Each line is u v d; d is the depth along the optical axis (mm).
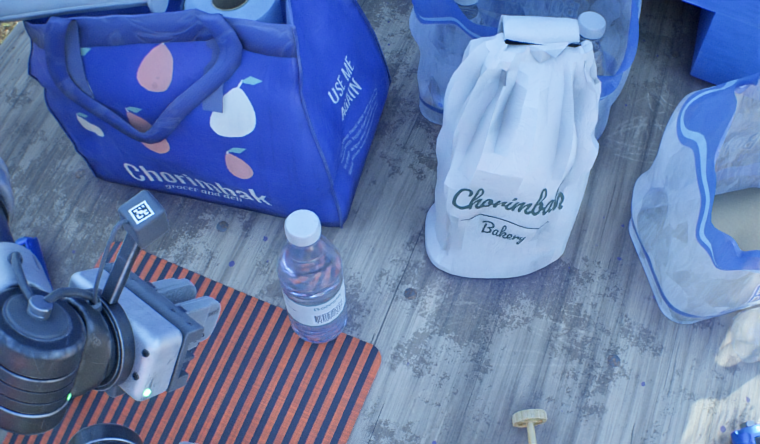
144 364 457
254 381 788
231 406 774
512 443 777
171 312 494
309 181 782
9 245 432
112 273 444
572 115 656
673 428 792
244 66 671
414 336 824
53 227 856
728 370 825
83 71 669
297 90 680
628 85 1003
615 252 885
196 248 855
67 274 830
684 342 838
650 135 966
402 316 833
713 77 984
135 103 698
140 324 460
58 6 637
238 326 814
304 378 793
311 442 763
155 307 489
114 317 445
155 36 646
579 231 894
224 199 862
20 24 1012
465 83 664
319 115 738
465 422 784
